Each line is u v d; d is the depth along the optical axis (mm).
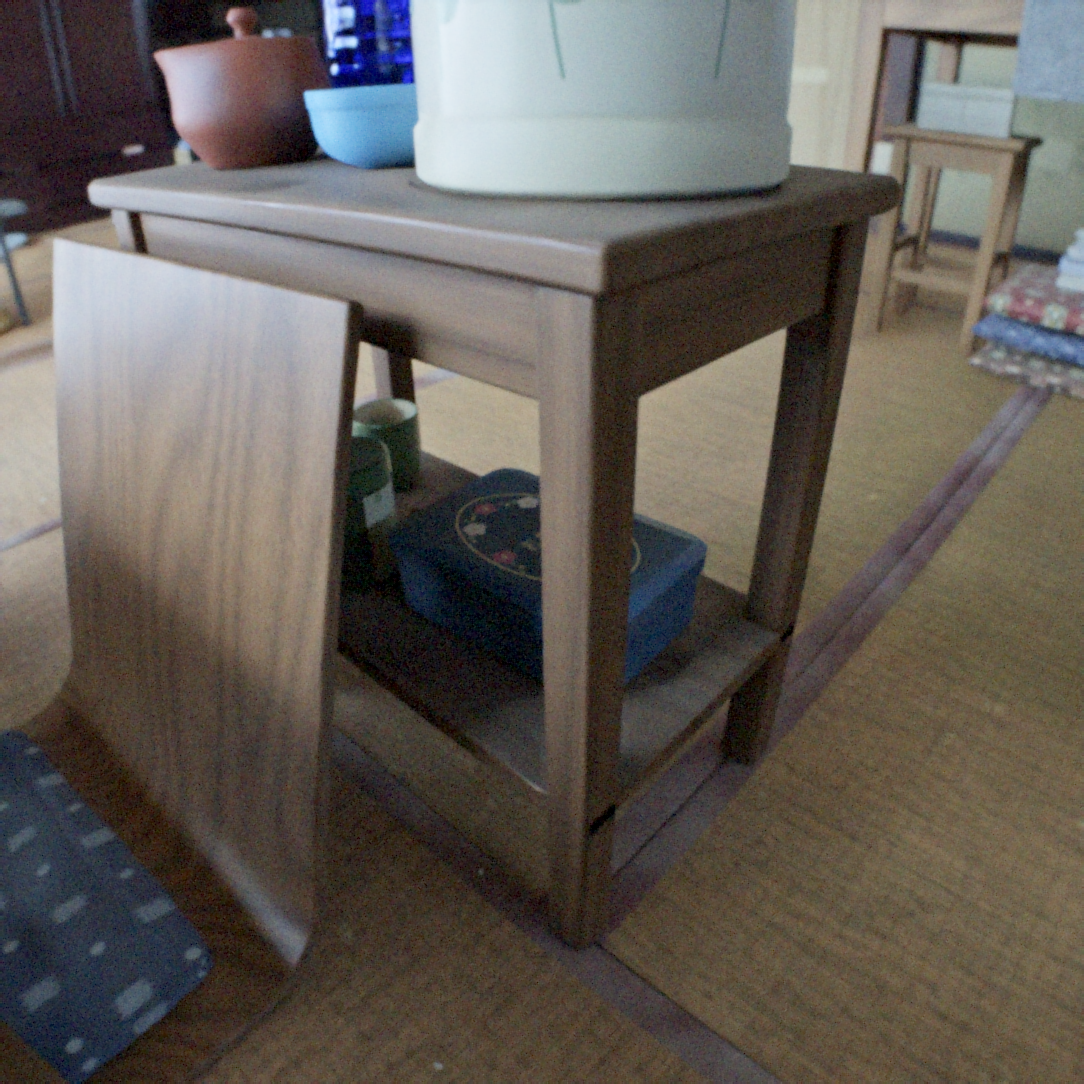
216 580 454
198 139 465
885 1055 426
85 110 3182
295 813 445
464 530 550
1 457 1186
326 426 353
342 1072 430
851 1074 418
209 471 435
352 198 332
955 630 770
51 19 2914
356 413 723
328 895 537
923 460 1096
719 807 597
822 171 402
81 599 635
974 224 2391
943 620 785
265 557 410
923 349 1519
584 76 274
